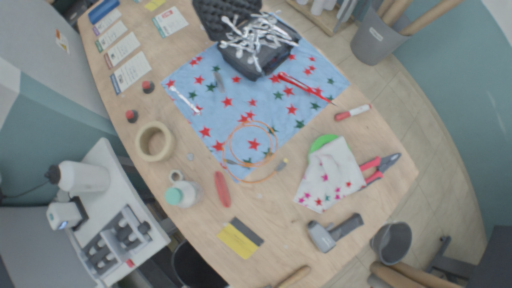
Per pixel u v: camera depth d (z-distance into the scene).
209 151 0.499
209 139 0.504
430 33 1.034
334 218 0.476
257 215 0.473
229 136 0.499
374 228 0.472
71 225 0.372
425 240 1.281
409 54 1.382
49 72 0.305
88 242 0.397
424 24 0.879
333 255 0.456
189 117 0.513
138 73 0.535
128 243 0.385
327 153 0.496
